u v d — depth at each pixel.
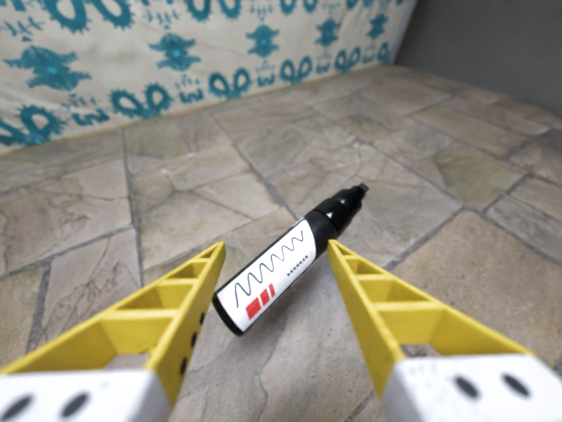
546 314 0.194
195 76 0.458
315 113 0.487
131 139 0.411
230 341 0.180
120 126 0.445
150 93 0.434
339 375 0.165
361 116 0.475
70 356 0.055
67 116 0.388
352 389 0.159
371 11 0.585
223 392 0.158
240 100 0.541
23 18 0.293
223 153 0.376
